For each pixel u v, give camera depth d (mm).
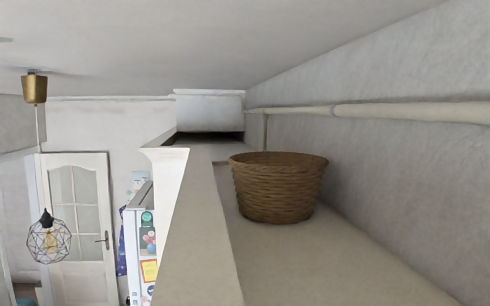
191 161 999
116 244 3369
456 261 378
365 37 604
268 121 1497
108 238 3183
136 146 3228
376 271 461
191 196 589
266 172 628
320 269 472
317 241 576
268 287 423
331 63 772
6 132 2357
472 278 348
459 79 372
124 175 3260
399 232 507
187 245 374
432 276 422
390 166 534
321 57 835
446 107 345
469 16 345
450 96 390
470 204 358
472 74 350
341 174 728
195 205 533
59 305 3257
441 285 403
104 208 3132
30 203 3085
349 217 689
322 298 395
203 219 465
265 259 505
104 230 3169
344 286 422
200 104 2213
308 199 667
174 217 473
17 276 3840
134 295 1580
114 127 3166
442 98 405
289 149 1151
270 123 1455
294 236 600
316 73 874
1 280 2288
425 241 441
